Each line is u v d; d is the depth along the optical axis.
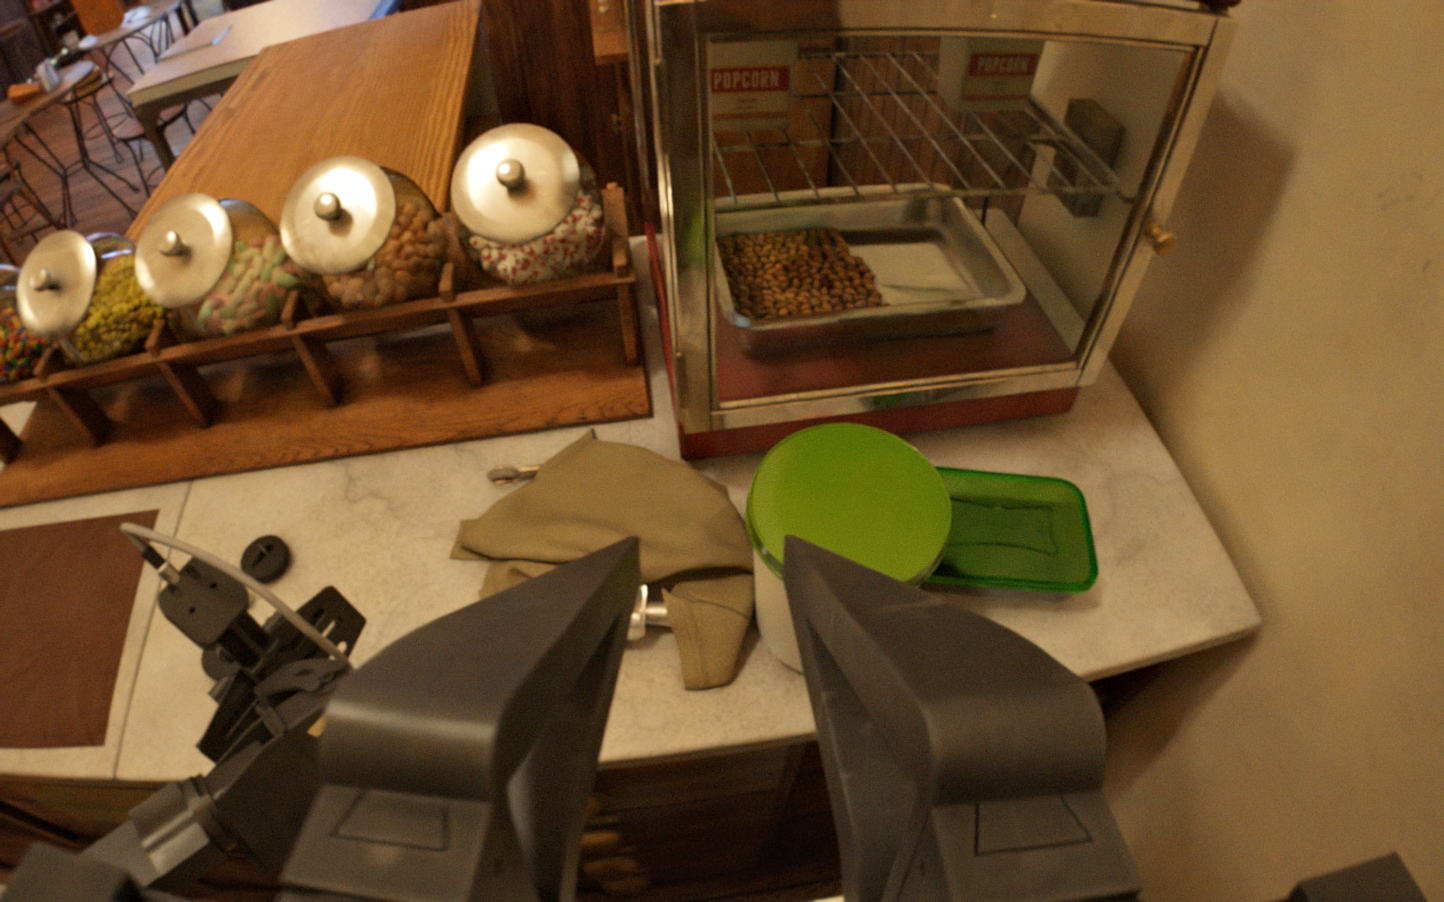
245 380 0.803
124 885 0.058
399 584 0.634
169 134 3.648
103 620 0.614
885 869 0.093
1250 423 0.575
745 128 0.577
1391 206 0.382
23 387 0.660
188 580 0.401
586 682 0.117
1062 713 0.067
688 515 0.635
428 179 1.084
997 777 0.066
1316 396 0.489
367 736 0.070
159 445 0.746
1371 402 0.431
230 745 0.428
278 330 0.672
